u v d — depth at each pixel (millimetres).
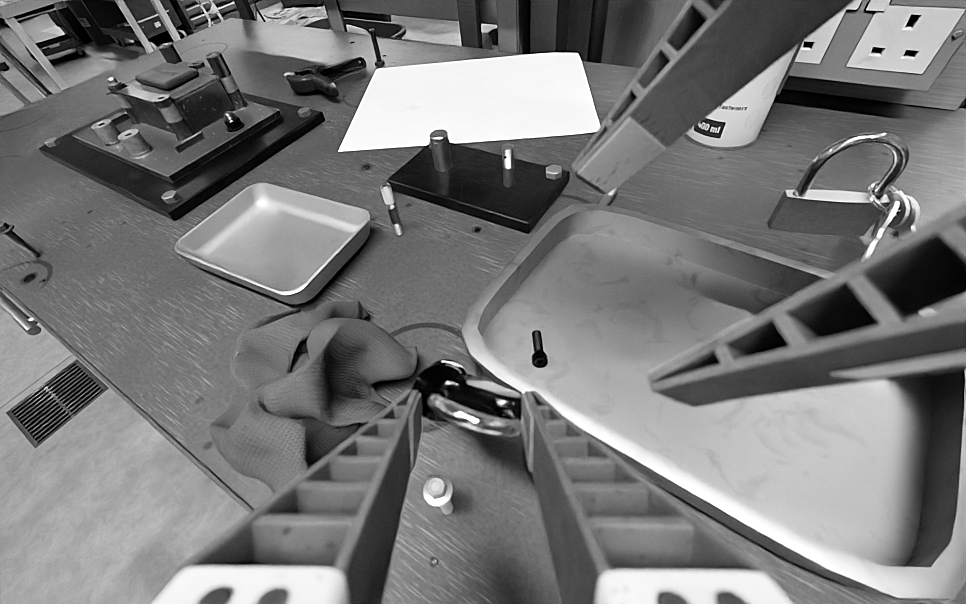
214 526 1097
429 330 293
